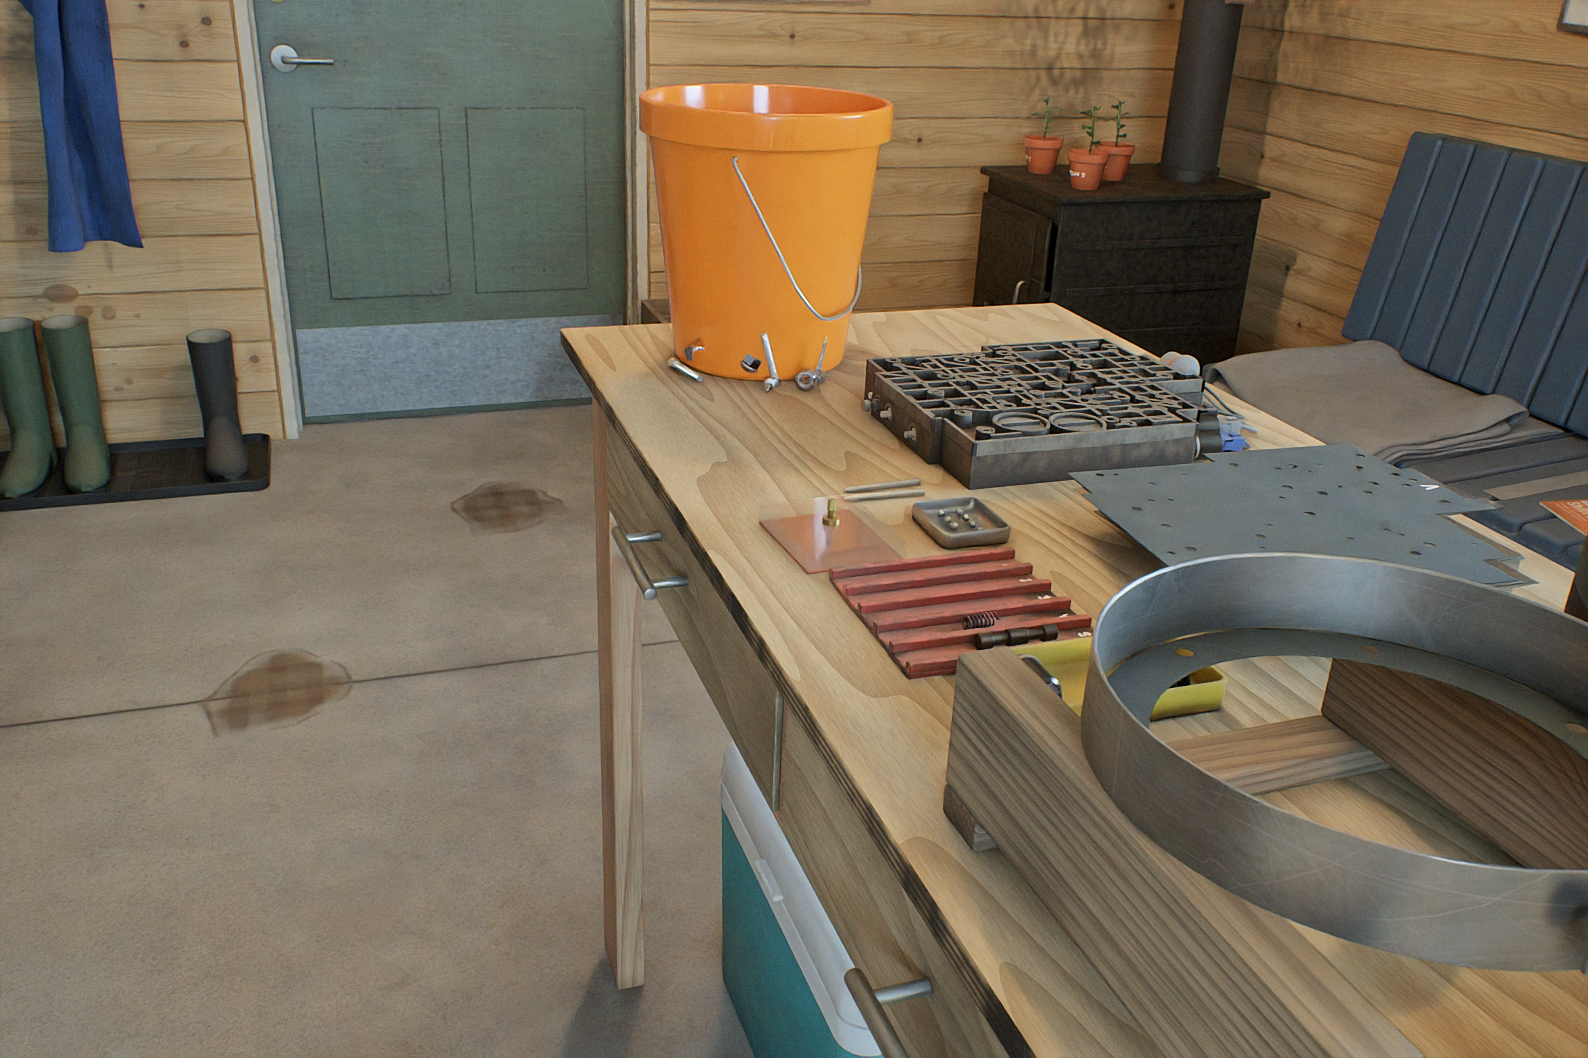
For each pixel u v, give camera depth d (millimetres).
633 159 3753
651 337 1565
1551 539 2405
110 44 3129
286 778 2280
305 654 2658
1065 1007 612
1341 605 732
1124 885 573
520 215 3772
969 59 3916
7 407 3315
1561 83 2976
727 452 1235
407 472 3536
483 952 1917
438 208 3694
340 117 3525
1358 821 751
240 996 1823
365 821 2181
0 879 2020
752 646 939
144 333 3493
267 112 3468
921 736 813
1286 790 776
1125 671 691
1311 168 3741
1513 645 693
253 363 3610
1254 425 1362
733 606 976
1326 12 3629
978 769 694
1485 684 693
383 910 1989
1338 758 779
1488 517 2529
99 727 2398
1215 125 3633
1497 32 3121
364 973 1871
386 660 2649
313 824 2169
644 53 3617
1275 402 3007
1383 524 1036
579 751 2387
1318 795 773
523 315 3890
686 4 3602
